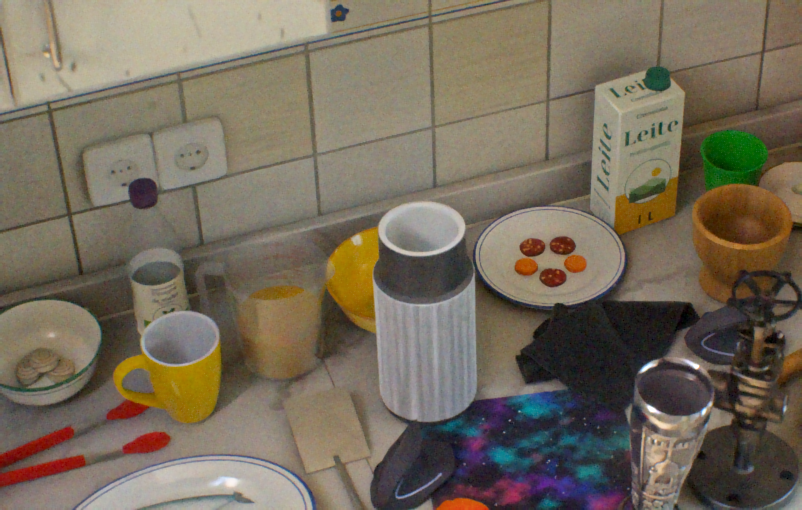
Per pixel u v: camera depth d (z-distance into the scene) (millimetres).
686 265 2237
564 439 2020
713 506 1939
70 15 1531
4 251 2084
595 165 2258
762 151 2243
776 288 1814
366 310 2167
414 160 2222
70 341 2118
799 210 2305
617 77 2255
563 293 2192
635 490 1890
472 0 2099
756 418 1891
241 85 2059
